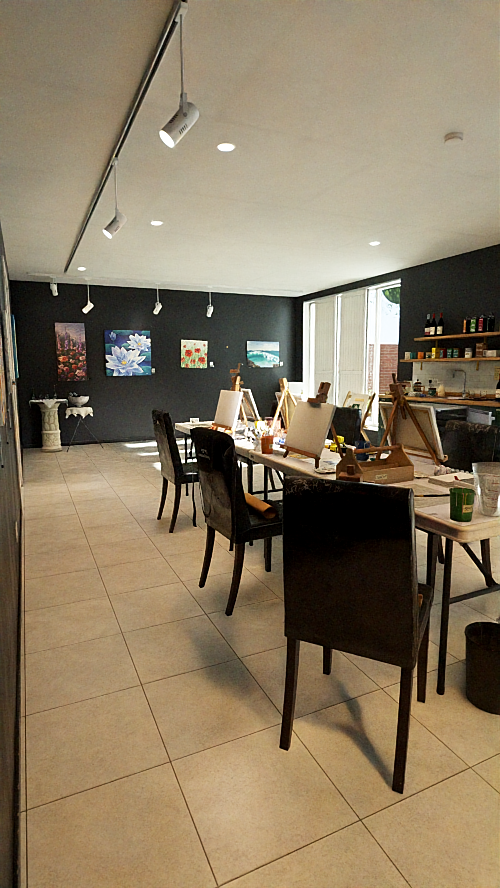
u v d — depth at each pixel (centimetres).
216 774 157.1
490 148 314.1
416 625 145.7
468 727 176.6
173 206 424.8
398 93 250.2
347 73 232.9
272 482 515.6
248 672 210.2
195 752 166.4
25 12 190.6
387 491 137.5
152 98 253.5
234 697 194.2
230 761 162.3
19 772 152.1
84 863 128.6
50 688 200.1
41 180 362.9
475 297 595.2
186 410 915.2
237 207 428.8
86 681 204.6
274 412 497.3
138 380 870.9
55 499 491.5
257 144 307.4
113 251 586.5
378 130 289.8
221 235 519.5
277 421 389.9
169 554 344.4
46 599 277.9
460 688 198.3
